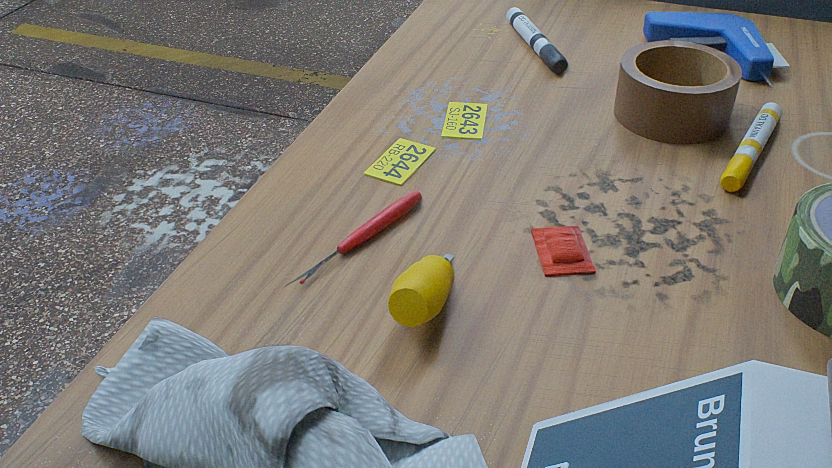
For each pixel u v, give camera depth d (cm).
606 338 49.4
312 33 270.5
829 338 49.2
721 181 61.1
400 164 64.8
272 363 40.0
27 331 160.0
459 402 45.6
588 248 56.3
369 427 42.1
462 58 80.3
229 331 50.3
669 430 32.4
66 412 45.4
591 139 67.8
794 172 63.5
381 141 68.0
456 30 85.6
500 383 46.7
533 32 80.9
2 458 43.0
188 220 188.4
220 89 239.7
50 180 202.4
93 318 162.7
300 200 61.4
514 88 75.2
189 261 55.8
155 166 206.9
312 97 235.1
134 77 246.6
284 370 39.7
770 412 30.2
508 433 43.8
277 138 217.1
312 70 248.9
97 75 248.0
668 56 71.5
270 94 236.9
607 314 51.1
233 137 217.8
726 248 56.2
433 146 67.3
